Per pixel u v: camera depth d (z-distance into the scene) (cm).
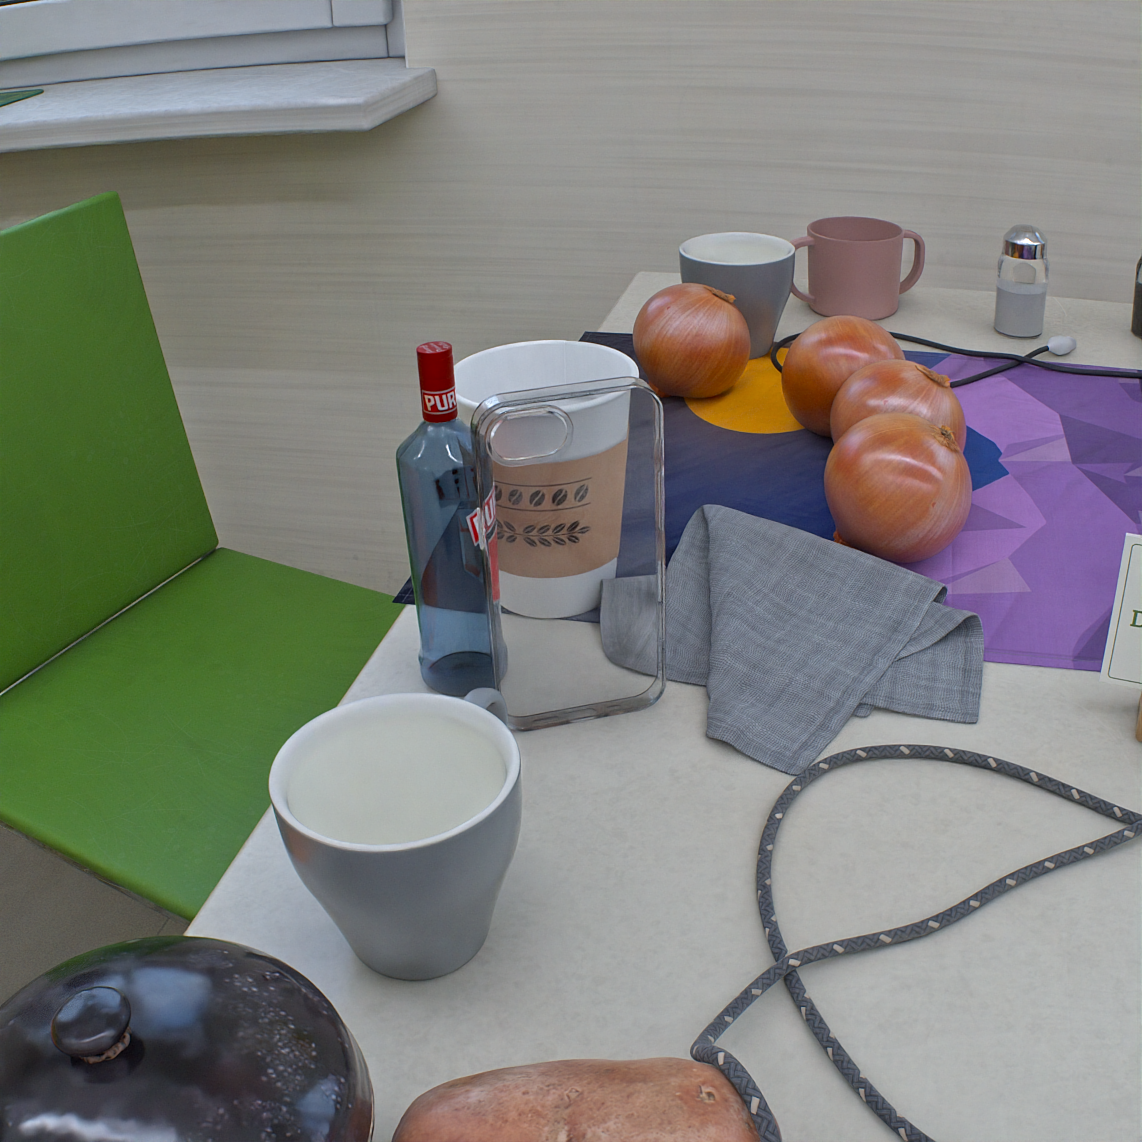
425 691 58.5
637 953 44.0
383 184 128.1
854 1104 37.6
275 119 109.4
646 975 43.0
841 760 51.9
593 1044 40.5
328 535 150.7
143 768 99.5
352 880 38.9
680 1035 40.6
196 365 144.4
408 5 118.3
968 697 55.5
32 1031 29.9
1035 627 60.0
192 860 90.0
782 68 112.3
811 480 74.6
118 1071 28.4
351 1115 29.7
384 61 127.1
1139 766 50.6
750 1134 31.7
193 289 139.7
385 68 122.3
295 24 127.3
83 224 112.7
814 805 50.2
